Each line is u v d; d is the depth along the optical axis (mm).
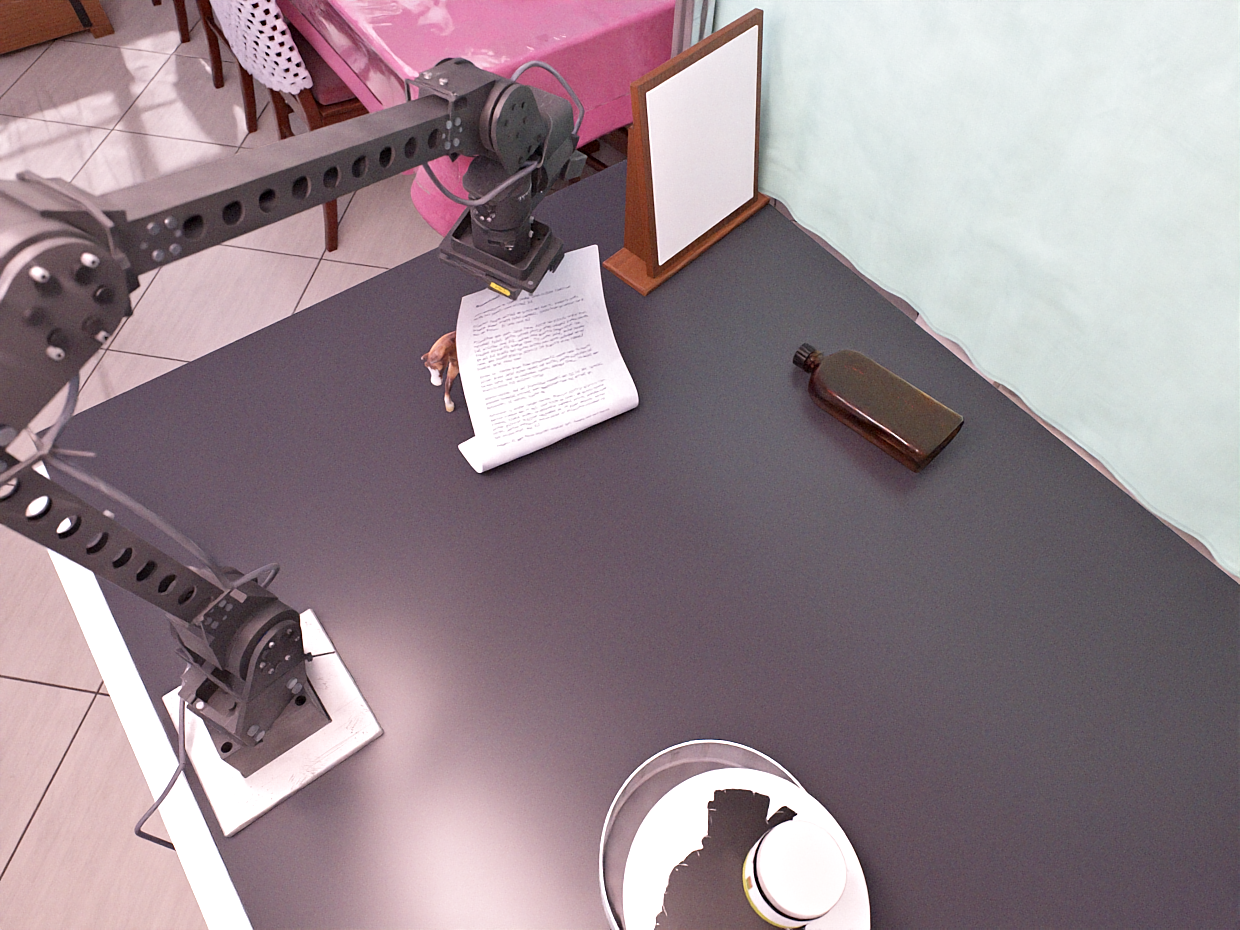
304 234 2467
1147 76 774
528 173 765
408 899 761
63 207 412
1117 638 912
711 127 1095
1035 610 928
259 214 519
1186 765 841
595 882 772
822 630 909
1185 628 920
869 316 1161
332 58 1976
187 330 2257
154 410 1048
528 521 974
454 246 837
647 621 911
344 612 909
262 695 728
